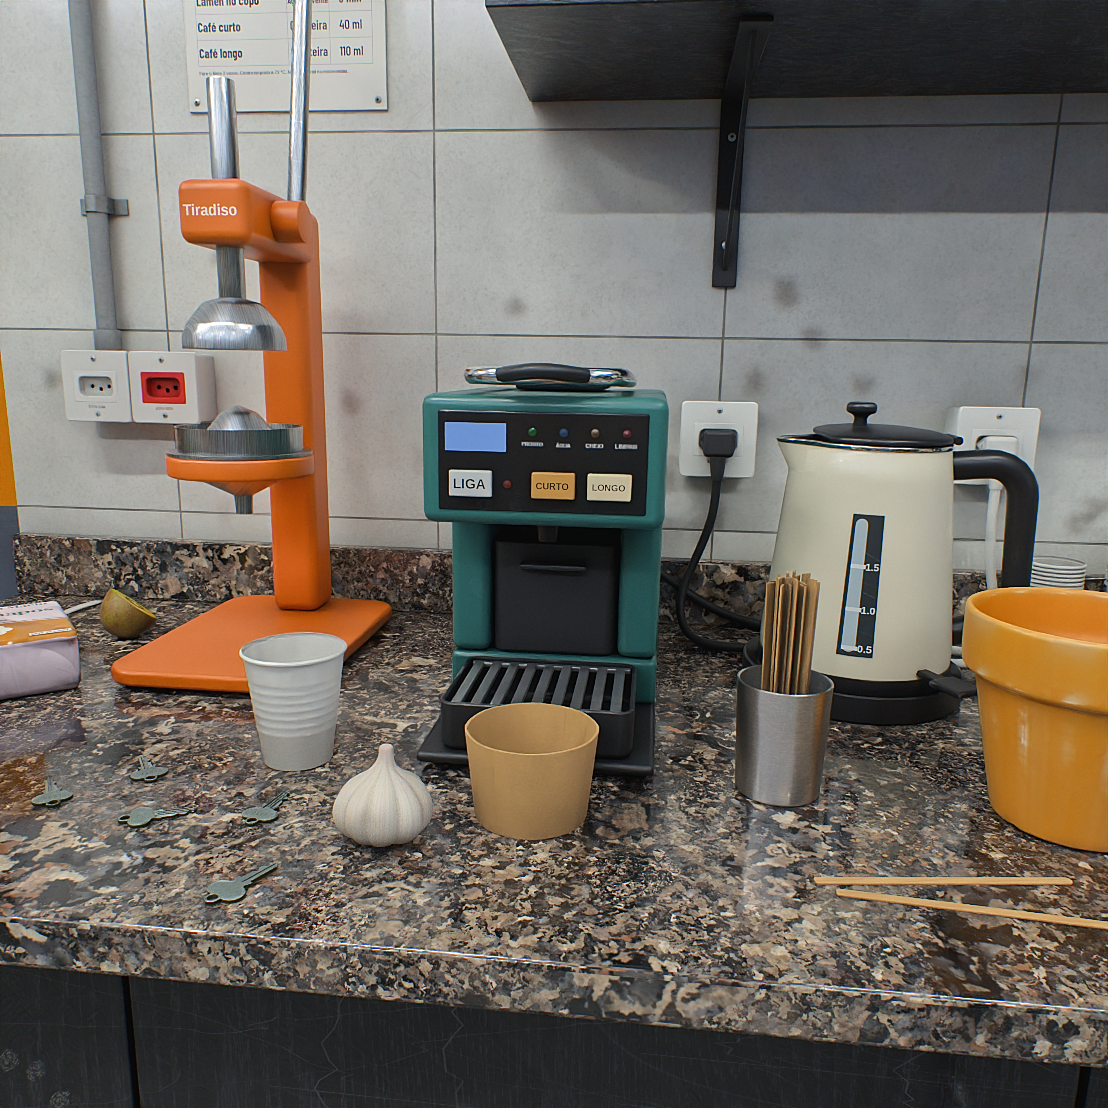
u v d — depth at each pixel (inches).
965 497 36.39
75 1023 19.00
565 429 22.38
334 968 16.75
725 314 35.98
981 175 33.92
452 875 18.94
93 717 27.01
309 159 36.56
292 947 16.76
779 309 35.71
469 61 35.12
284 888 18.37
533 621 27.16
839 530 27.40
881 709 27.23
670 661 33.12
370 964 16.65
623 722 23.07
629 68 30.97
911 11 25.72
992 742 21.30
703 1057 17.47
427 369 37.77
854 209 34.66
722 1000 15.98
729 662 33.13
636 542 26.23
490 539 26.93
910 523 26.92
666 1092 17.73
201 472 28.53
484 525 26.68
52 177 37.89
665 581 37.35
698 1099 17.68
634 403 22.18
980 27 26.82
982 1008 15.45
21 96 37.34
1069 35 27.34
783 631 22.14
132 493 40.40
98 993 18.78
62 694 28.83
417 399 38.08
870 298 35.25
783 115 34.26
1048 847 20.48
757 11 25.90
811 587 21.60
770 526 37.51
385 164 36.27
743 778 22.61
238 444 28.73
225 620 34.62
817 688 23.07
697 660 33.29
